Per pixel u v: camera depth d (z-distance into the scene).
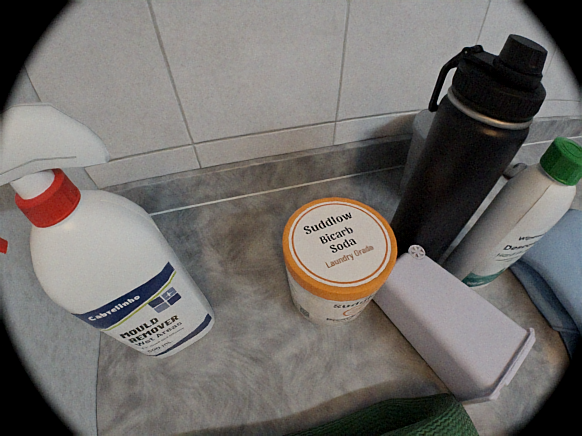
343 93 0.351
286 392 0.260
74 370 0.232
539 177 0.199
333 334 0.297
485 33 0.325
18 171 0.105
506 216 0.225
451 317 0.238
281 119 0.358
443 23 0.305
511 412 0.235
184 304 0.230
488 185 0.213
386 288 0.270
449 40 0.324
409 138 0.427
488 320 0.234
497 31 0.325
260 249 0.367
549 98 0.449
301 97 0.341
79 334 0.257
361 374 0.270
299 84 0.327
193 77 0.288
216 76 0.294
